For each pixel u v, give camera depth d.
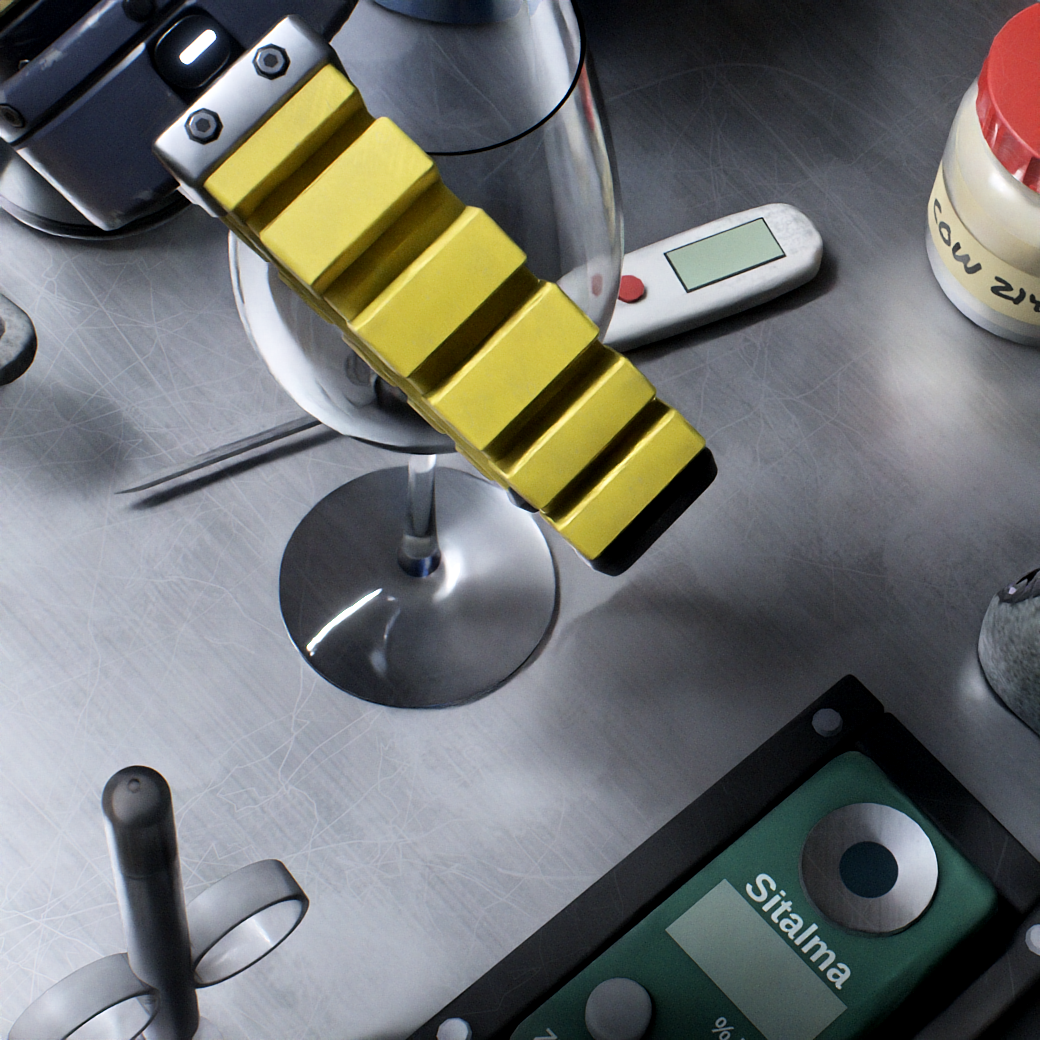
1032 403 0.790
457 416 0.373
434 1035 0.646
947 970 0.678
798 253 0.786
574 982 0.644
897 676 0.737
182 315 0.753
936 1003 0.673
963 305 0.802
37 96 0.369
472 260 0.371
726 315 0.780
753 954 0.653
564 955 0.661
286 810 0.688
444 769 0.701
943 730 0.732
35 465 0.723
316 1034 0.661
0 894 0.665
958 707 0.736
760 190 0.810
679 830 0.683
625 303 0.766
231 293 0.760
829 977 0.653
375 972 0.671
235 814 0.685
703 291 0.773
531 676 0.718
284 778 0.692
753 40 0.837
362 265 0.374
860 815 0.675
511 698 0.714
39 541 0.712
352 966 0.671
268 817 0.686
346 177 0.368
